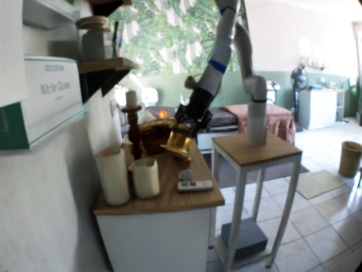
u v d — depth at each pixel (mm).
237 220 900
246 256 1068
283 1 3180
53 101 320
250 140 976
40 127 275
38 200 359
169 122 910
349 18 2950
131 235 615
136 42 3658
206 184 628
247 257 1058
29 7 259
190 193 619
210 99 712
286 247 1180
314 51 3445
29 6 255
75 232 498
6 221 252
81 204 574
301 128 3568
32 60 255
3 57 151
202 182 643
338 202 1413
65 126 530
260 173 1226
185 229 605
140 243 624
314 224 1290
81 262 489
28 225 308
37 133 266
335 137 2912
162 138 920
